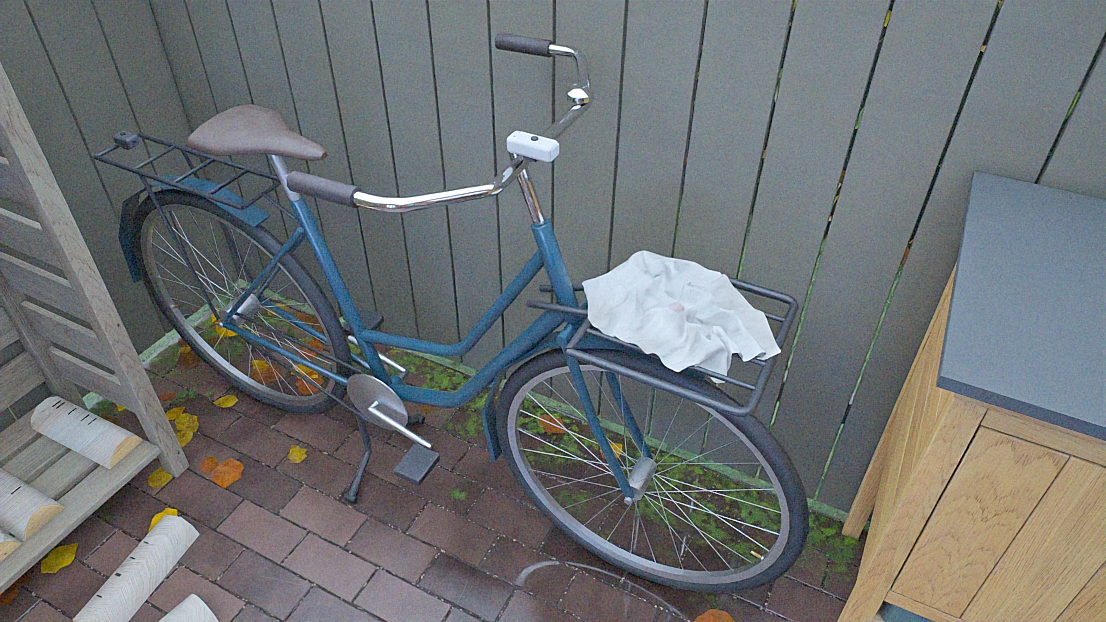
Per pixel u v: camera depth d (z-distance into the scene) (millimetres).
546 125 1678
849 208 1469
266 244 1741
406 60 1751
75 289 1649
